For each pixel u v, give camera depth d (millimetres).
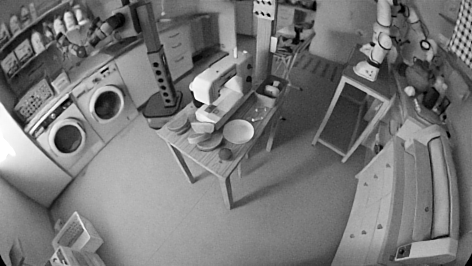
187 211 1335
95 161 1627
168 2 2175
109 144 1796
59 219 1039
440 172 468
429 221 389
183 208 1351
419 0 697
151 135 1886
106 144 1795
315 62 2957
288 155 1687
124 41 1840
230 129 954
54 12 900
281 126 1940
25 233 465
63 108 1138
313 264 989
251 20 3392
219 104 986
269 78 1197
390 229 544
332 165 1580
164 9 2220
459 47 217
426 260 262
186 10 2578
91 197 1330
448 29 597
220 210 1346
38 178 954
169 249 1104
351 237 872
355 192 1360
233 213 1328
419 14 792
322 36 2787
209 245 1147
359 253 686
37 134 902
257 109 1043
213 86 795
